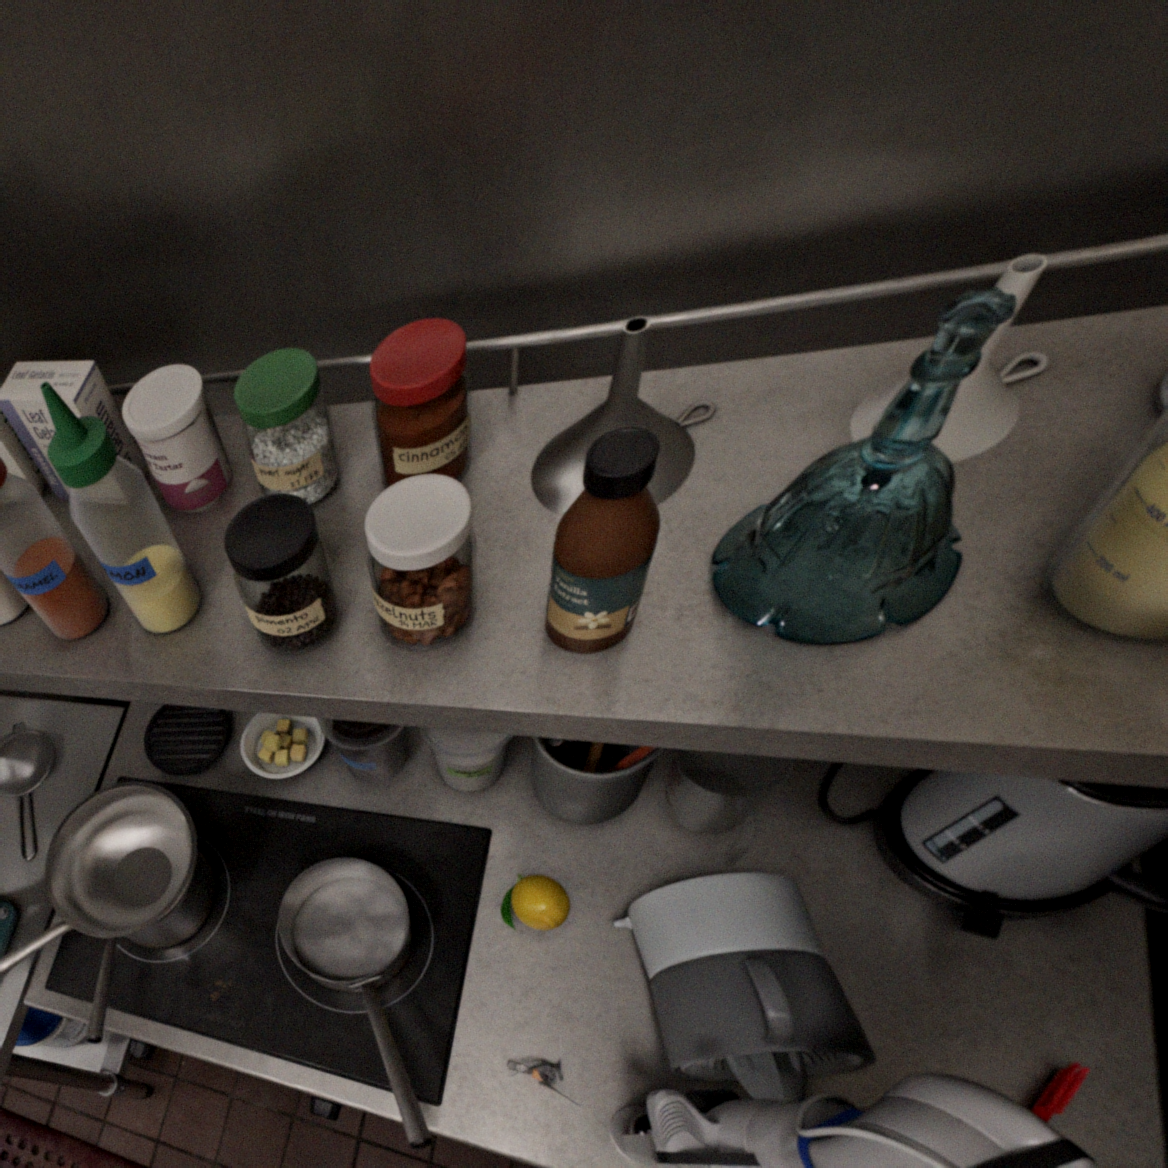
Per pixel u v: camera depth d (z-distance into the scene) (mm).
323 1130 1794
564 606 498
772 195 537
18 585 643
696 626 511
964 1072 777
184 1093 1940
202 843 1166
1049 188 503
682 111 511
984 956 806
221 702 650
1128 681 422
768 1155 556
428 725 584
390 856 1055
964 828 764
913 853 833
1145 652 425
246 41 541
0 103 622
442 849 1033
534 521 584
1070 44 450
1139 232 512
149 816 1086
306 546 523
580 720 520
